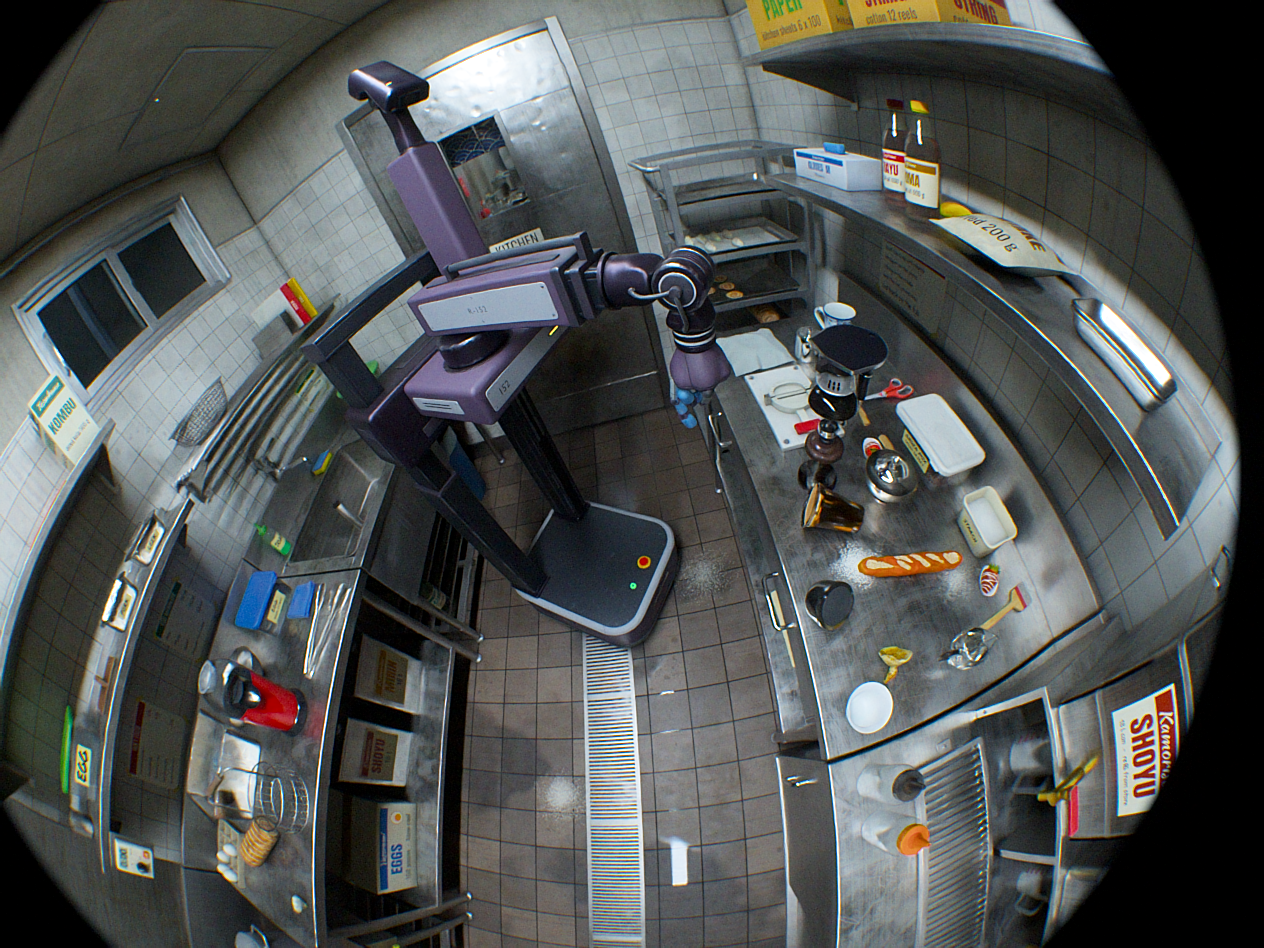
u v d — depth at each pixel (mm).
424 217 668
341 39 640
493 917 749
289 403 1424
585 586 1362
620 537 1448
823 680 488
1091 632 166
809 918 319
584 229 1435
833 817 333
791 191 656
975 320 470
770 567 793
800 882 448
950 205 353
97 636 398
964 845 162
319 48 642
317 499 1390
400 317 1702
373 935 422
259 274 1244
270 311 1179
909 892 164
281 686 724
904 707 392
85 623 368
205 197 850
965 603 433
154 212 617
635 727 1185
